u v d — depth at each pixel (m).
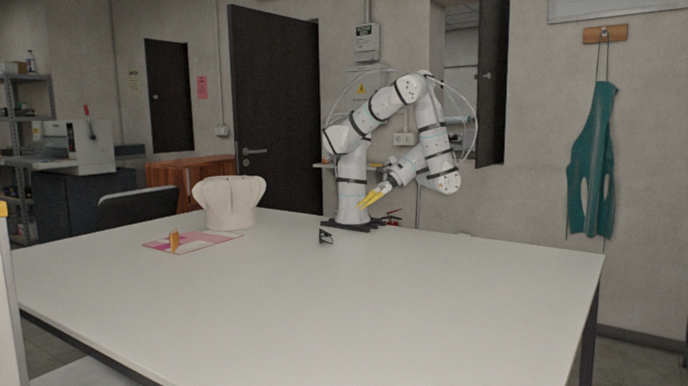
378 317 1.083
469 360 0.885
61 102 4.489
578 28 2.380
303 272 1.409
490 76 2.439
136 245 1.745
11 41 4.823
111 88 4.894
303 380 0.828
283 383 0.819
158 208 2.620
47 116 4.583
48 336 2.627
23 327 2.747
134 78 4.749
